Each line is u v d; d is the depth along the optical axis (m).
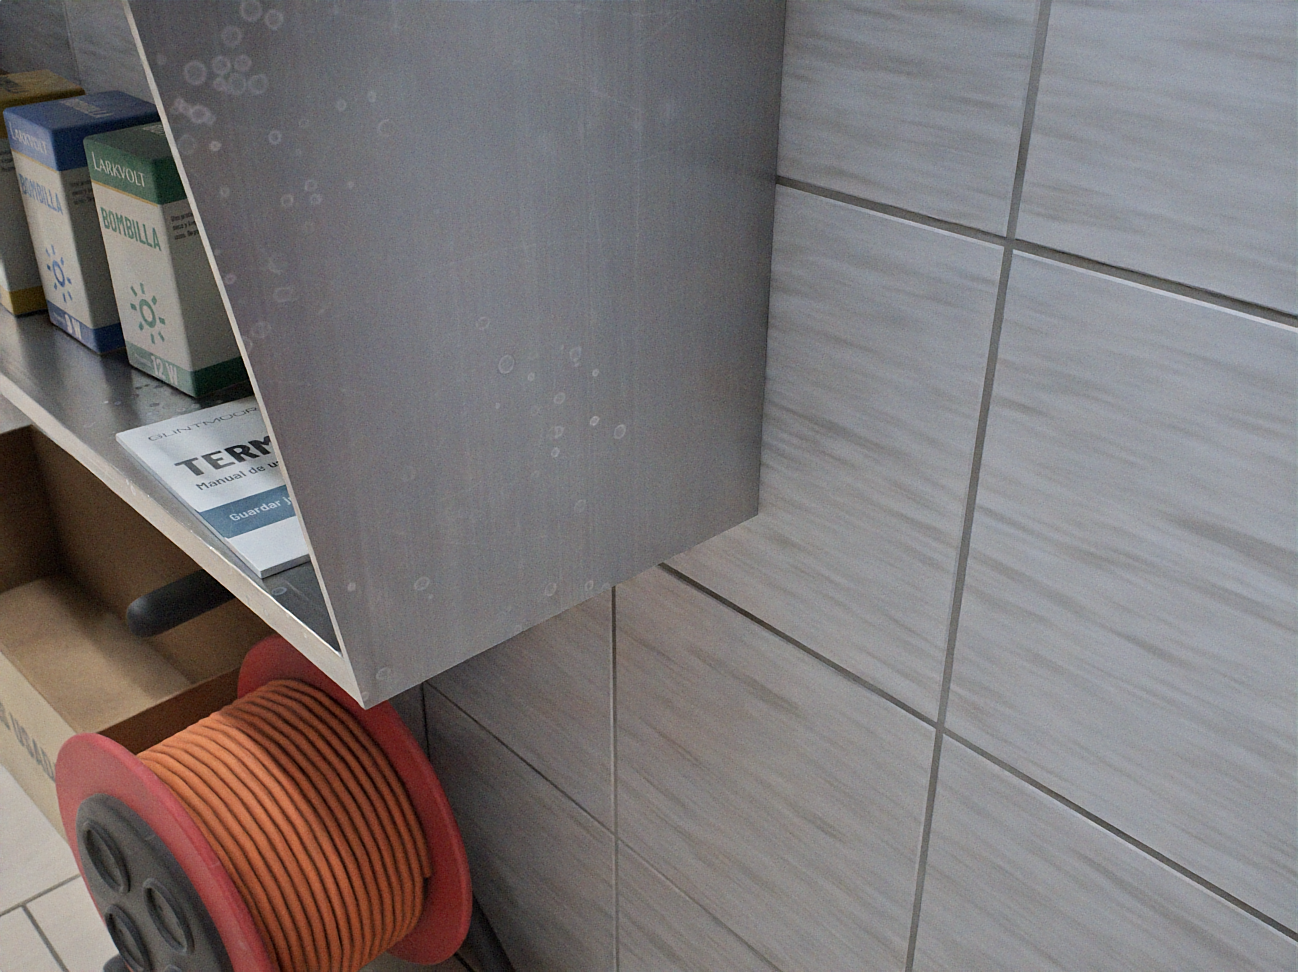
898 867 0.581
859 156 0.468
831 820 0.605
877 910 0.602
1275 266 0.372
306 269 0.377
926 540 0.503
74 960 0.943
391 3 0.366
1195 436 0.407
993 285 0.443
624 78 0.431
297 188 0.366
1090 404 0.431
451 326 0.419
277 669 0.857
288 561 0.504
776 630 0.591
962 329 0.459
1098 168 0.402
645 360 0.486
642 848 0.743
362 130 0.373
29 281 0.727
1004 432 0.460
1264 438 0.391
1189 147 0.379
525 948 0.907
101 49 0.944
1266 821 0.433
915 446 0.492
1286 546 0.397
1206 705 0.436
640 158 0.448
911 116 0.446
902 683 0.540
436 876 0.810
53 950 0.953
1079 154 0.405
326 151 0.368
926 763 0.545
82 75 0.986
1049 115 0.408
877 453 0.507
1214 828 0.450
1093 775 0.481
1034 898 0.524
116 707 1.185
